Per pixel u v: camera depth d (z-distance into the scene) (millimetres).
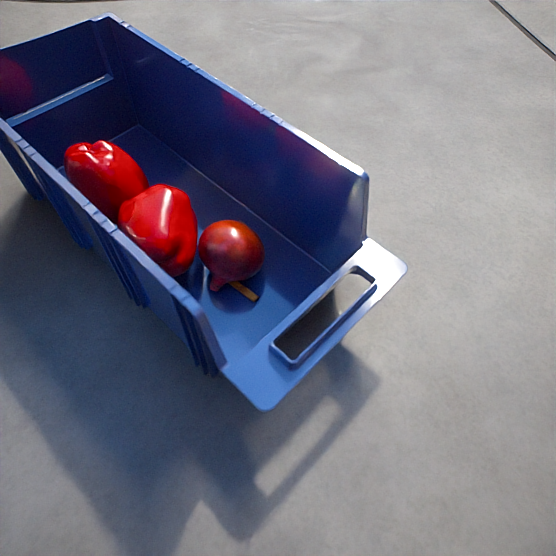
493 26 874
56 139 596
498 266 547
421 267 544
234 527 384
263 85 751
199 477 406
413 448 424
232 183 579
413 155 659
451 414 443
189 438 425
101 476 404
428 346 484
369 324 498
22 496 395
